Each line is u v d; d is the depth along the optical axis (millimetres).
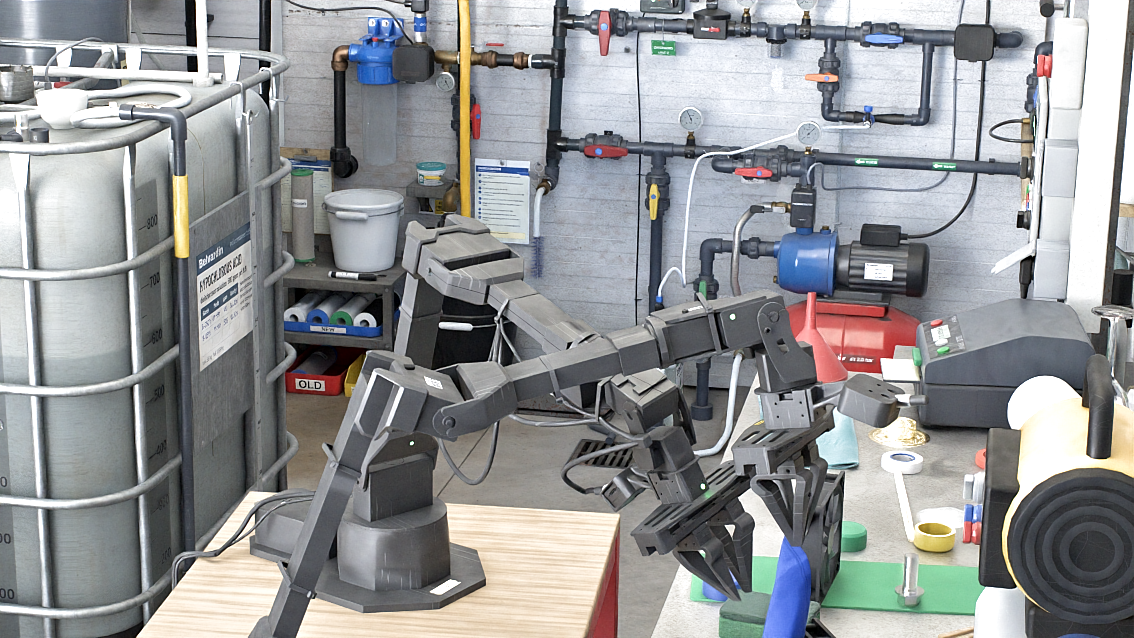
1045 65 2982
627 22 5535
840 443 2790
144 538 3612
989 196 5560
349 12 5773
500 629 2305
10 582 3574
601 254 5817
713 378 5849
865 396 1820
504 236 5834
